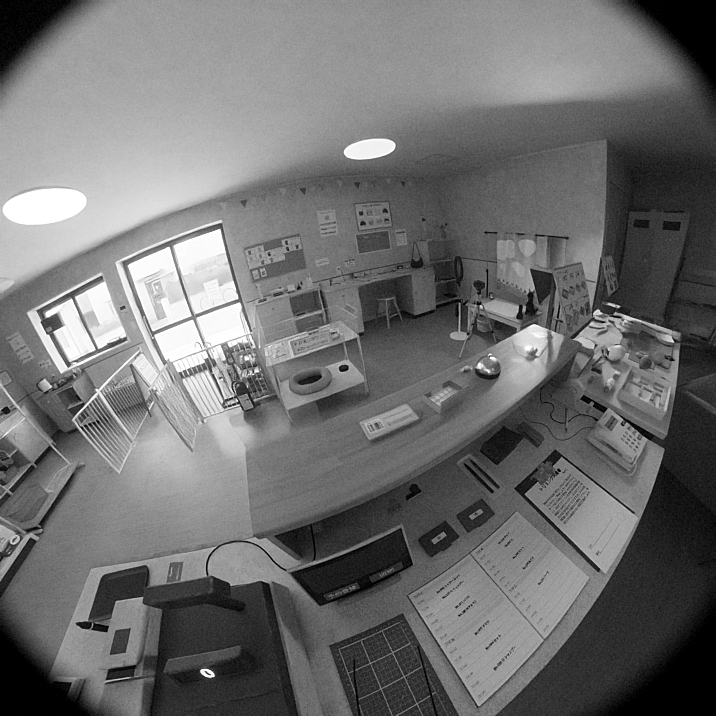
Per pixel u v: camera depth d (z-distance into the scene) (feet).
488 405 1.756
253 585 0.985
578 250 6.037
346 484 1.392
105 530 3.216
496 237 9.546
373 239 11.447
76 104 1.112
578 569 0.862
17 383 5.573
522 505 1.510
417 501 1.867
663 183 4.340
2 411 4.154
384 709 0.507
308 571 1.068
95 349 7.960
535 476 1.692
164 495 4.441
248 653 0.591
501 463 1.971
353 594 1.181
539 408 2.434
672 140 2.302
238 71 1.861
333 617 1.048
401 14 1.282
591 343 3.054
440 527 1.551
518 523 1.369
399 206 11.224
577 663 0.939
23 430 4.733
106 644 0.434
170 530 3.564
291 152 5.644
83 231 4.365
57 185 2.094
